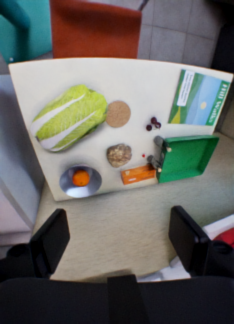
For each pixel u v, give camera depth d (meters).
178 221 0.088
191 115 0.552
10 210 0.422
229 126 1.393
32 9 0.635
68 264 0.439
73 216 0.604
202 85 0.479
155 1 0.748
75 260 0.452
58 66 0.349
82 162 0.568
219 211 0.621
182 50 0.990
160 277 0.397
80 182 0.536
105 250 0.486
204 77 0.460
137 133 0.549
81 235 0.532
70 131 0.353
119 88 0.429
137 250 0.487
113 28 0.507
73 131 0.359
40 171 0.741
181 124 0.574
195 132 0.620
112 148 0.545
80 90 0.324
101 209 0.640
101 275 0.415
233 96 1.271
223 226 0.268
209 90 0.498
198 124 0.590
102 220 0.592
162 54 0.985
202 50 1.014
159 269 0.429
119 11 0.470
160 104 0.496
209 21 0.876
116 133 0.526
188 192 0.732
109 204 0.665
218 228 0.265
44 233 0.074
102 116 0.361
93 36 0.511
